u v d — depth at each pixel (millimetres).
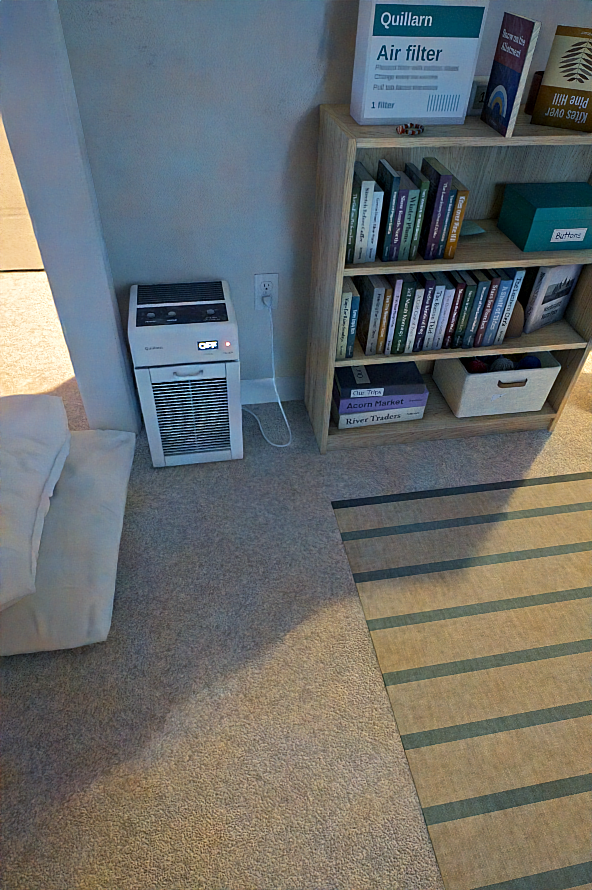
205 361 1440
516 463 1748
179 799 1059
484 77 1275
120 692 1197
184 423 1564
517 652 1292
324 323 1508
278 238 1548
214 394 1561
